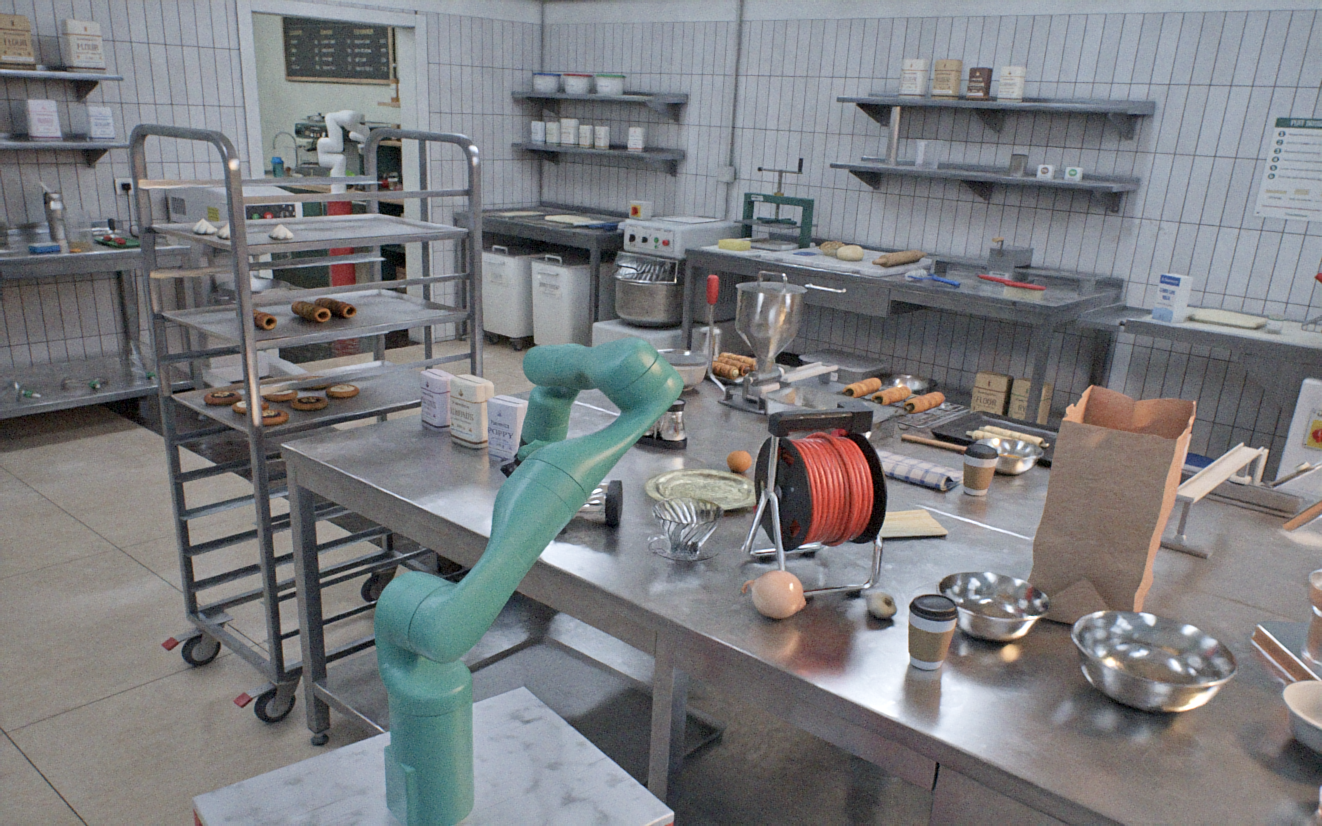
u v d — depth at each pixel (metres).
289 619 3.087
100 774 2.361
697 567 1.734
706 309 5.754
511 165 6.677
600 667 2.537
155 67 4.974
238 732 2.537
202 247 5.095
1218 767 1.254
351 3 5.602
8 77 4.550
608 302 6.228
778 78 5.514
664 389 1.322
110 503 3.872
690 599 1.620
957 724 1.319
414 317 2.644
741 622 1.555
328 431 4.800
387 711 2.331
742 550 1.808
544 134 6.525
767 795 2.104
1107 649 1.470
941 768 1.303
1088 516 1.541
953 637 1.539
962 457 2.358
